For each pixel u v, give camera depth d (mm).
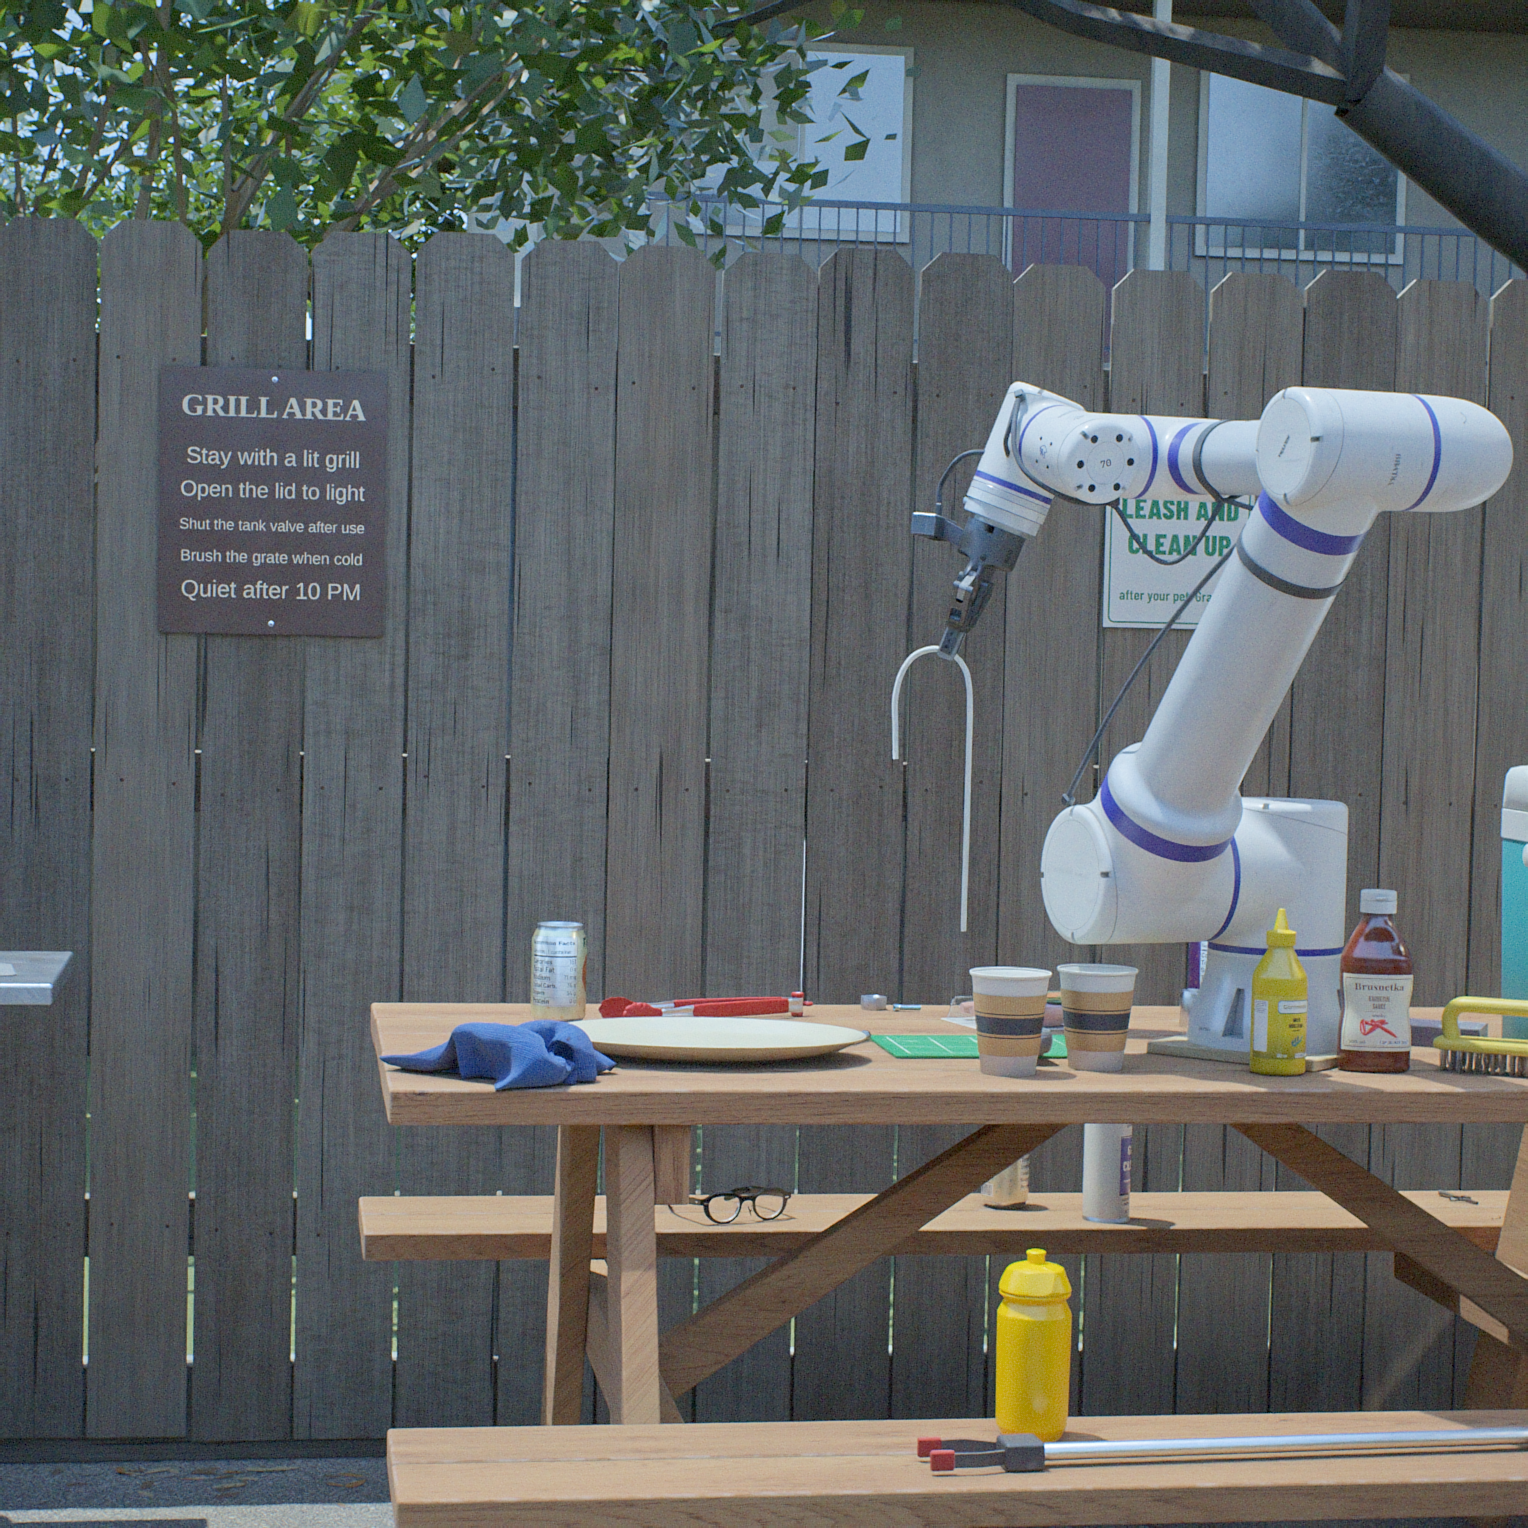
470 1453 2966
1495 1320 4122
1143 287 4590
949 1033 3711
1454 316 4665
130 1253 4432
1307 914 3514
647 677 4503
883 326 4531
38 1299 4415
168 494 4378
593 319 4465
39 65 5525
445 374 4436
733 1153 4560
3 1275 4406
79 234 4348
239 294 4387
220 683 4411
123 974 4410
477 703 4468
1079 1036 3416
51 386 4353
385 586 4440
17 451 4350
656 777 4512
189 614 4391
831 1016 3847
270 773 4428
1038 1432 3039
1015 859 4605
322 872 4447
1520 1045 3439
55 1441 4445
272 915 4439
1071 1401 4662
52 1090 4403
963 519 4564
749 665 4526
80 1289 4423
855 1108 3243
